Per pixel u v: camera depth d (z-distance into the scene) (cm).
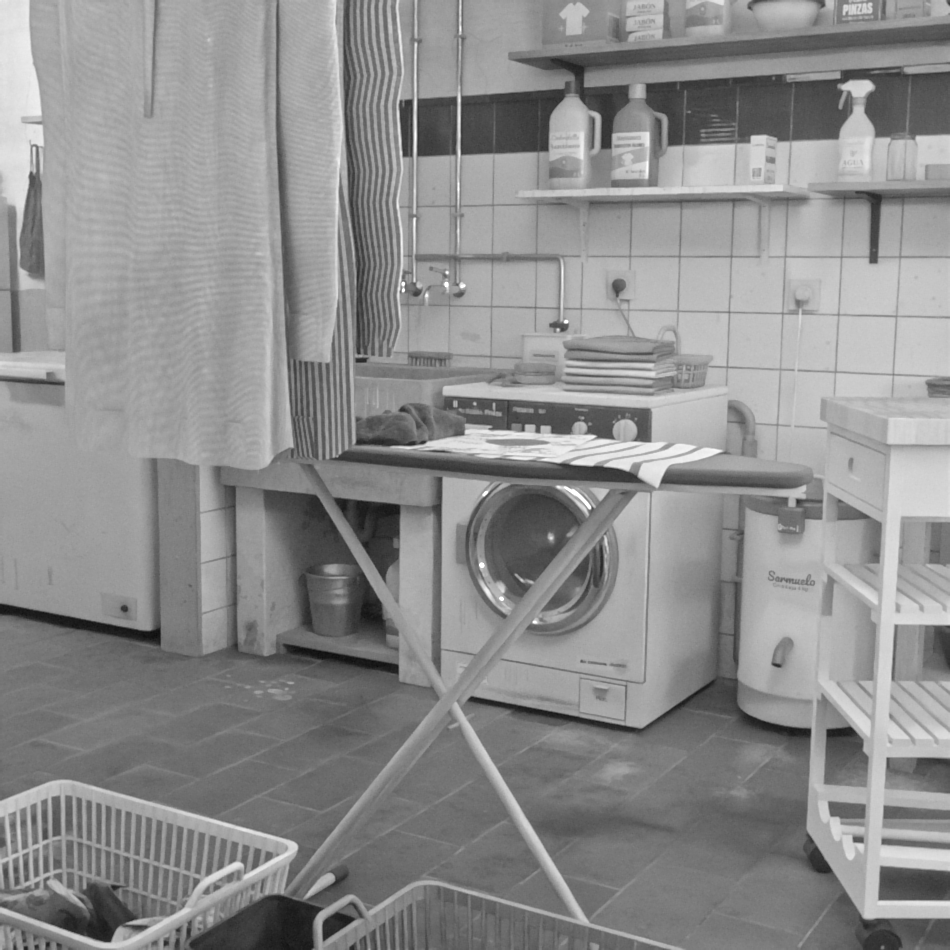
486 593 356.3
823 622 258.0
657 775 315.7
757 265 374.9
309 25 148.2
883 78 351.9
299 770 316.1
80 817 287.1
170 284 160.1
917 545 311.8
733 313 380.1
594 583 334.9
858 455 234.8
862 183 336.3
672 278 388.0
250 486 397.3
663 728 349.1
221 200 155.3
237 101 153.2
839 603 336.1
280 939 198.5
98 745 331.2
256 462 156.7
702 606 372.3
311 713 357.6
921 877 263.0
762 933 239.6
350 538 226.7
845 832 249.9
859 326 362.7
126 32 160.5
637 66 385.8
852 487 238.2
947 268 349.4
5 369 435.0
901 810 296.8
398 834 280.3
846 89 344.6
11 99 514.9
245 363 156.4
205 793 301.3
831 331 366.6
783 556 337.7
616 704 344.8
